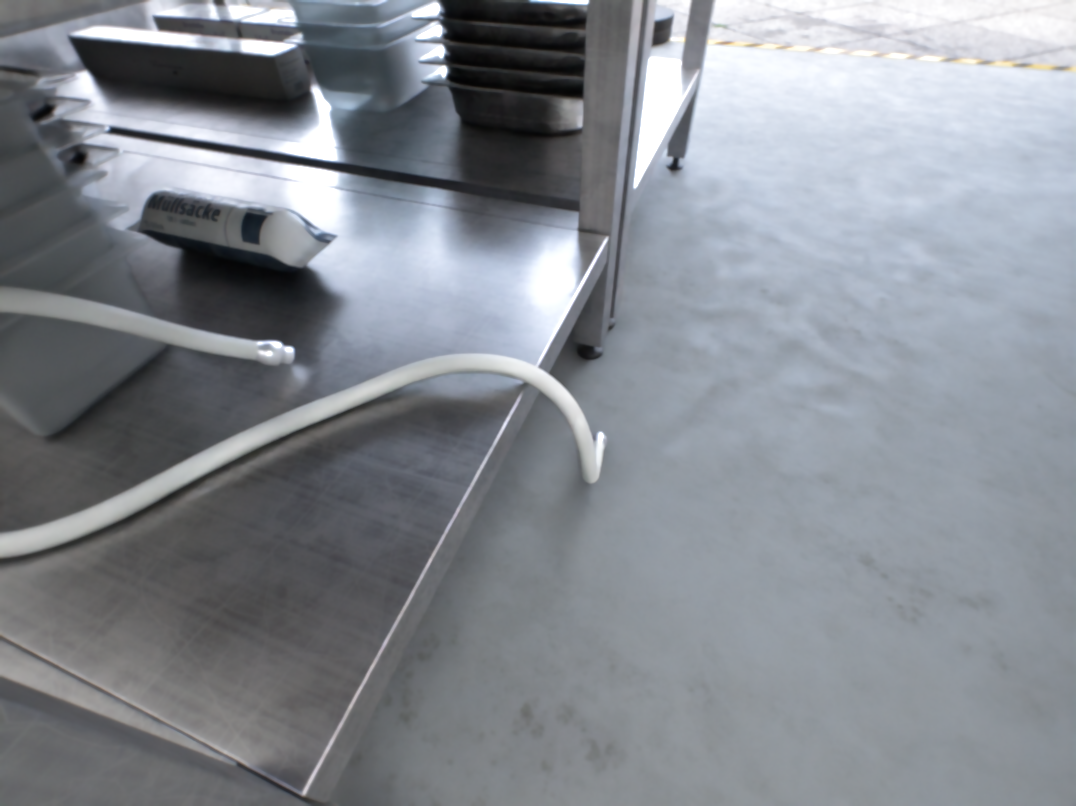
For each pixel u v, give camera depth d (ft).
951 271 2.867
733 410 2.201
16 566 1.078
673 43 6.077
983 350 2.430
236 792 0.637
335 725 0.875
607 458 2.041
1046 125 4.245
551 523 1.851
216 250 1.756
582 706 1.460
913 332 2.524
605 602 1.658
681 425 2.149
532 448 2.080
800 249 3.041
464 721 1.438
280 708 0.894
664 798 1.318
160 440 1.301
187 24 3.564
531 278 1.754
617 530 1.829
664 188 3.590
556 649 1.564
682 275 2.879
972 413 2.169
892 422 2.143
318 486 1.201
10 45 3.180
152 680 0.927
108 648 0.965
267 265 1.731
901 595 1.659
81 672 0.938
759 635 1.582
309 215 2.074
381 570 1.060
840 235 3.139
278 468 1.237
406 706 1.465
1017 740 1.391
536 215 2.046
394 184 2.249
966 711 1.438
